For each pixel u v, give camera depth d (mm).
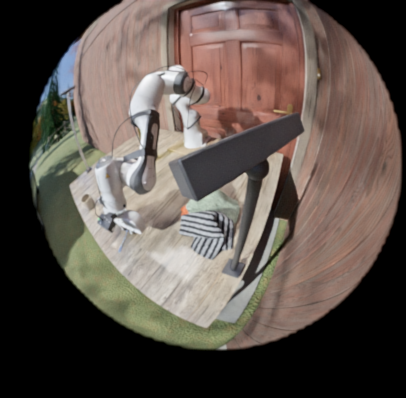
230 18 671
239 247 260
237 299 750
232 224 511
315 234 520
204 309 266
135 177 387
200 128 981
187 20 774
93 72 1512
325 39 399
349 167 367
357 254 140
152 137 428
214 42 863
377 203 141
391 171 94
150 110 415
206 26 782
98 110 1979
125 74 1257
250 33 713
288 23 519
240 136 108
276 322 240
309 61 577
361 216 207
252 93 1002
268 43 723
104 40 1012
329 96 640
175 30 848
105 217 365
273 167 832
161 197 671
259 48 770
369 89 164
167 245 470
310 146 900
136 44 969
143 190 408
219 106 1194
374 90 131
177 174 94
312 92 688
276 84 886
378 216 117
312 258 421
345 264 171
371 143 213
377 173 170
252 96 1016
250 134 114
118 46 1038
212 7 625
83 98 2187
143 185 401
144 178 402
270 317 339
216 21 726
